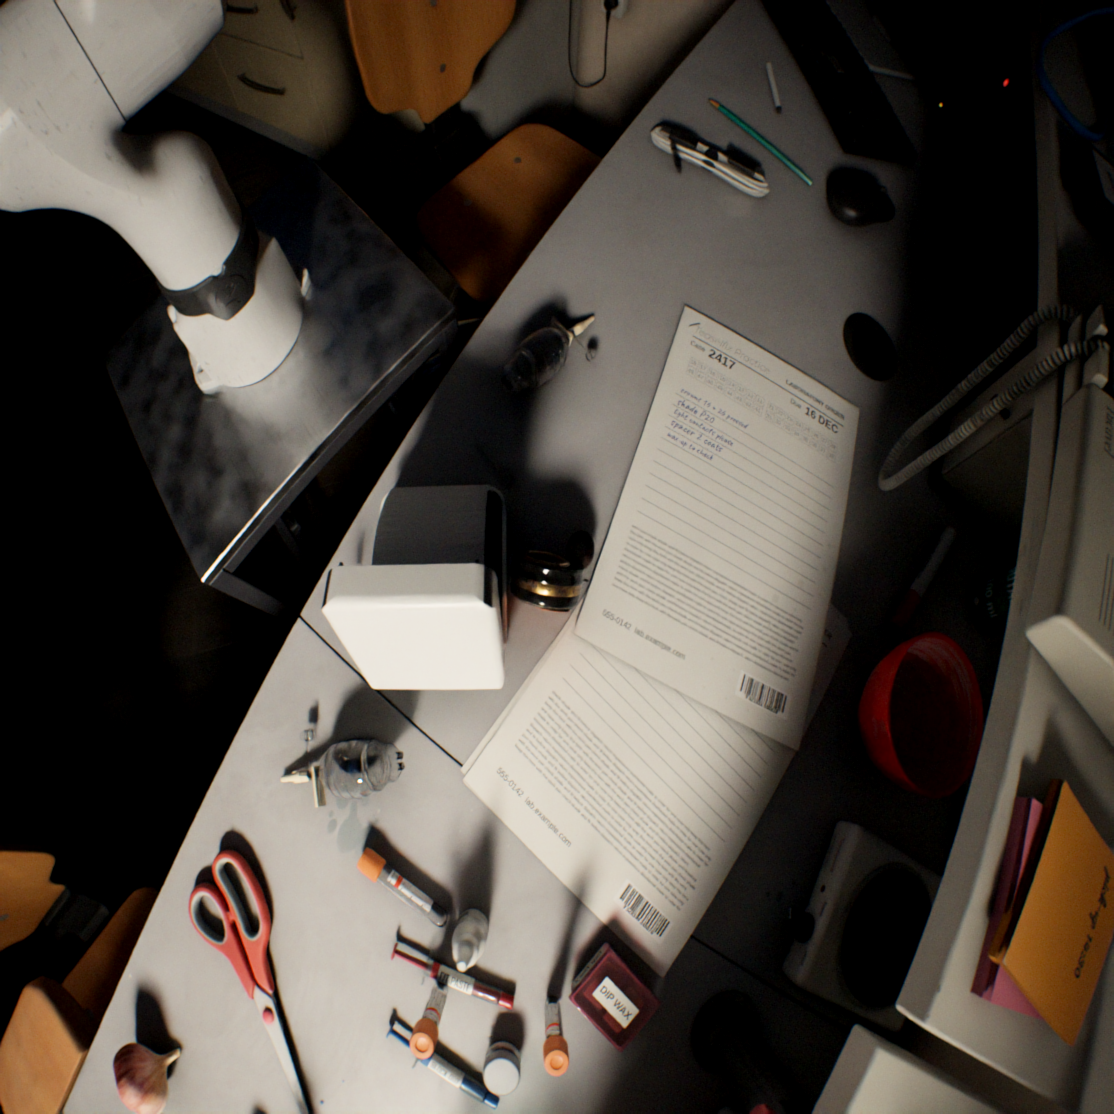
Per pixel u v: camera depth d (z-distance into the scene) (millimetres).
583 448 446
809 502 441
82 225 1527
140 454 1295
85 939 573
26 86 205
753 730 393
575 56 1339
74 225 1528
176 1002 316
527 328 474
